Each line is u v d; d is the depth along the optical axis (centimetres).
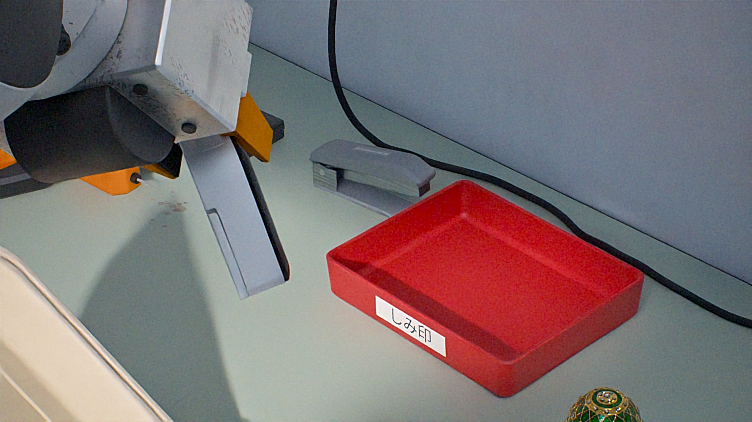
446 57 140.6
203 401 116.9
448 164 138.2
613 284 124.5
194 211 134.4
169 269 128.5
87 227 132.8
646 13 124.8
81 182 137.6
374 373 119.0
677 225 130.8
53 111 74.2
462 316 123.3
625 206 133.7
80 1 70.0
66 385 103.1
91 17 72.1
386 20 143.7
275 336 122.3
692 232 130.1
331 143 135.4
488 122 140.2
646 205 132.2
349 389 117.7
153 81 72.5
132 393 103.7
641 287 122.2
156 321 123.7
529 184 136.9
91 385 103.2
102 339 122.2
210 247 130.7
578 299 124.7
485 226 131.6
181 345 121.6
